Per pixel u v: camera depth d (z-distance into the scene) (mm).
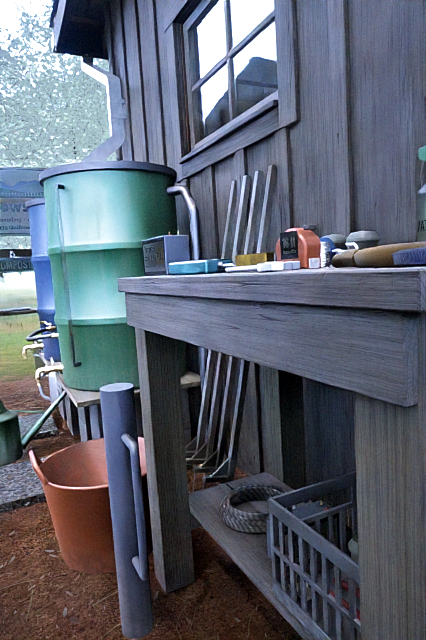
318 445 1493
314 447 1513
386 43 1091
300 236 753
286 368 591
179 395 1243
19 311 3448
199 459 1679
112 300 1830
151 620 1146
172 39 2123
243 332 681
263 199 1627
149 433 1245
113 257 1812
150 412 1216
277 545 920
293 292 543
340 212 1264
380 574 505
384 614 506
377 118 1138
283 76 1421
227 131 1731
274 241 1594
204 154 1956
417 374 428
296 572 844
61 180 1816
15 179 3445
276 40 1433
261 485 1306
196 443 1771
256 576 986
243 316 676
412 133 1053
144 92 2579
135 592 1109
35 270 2631
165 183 1935
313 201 1387
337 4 1193
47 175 1841
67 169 1778
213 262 890
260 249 1524
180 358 2042
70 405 2565
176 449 1251
